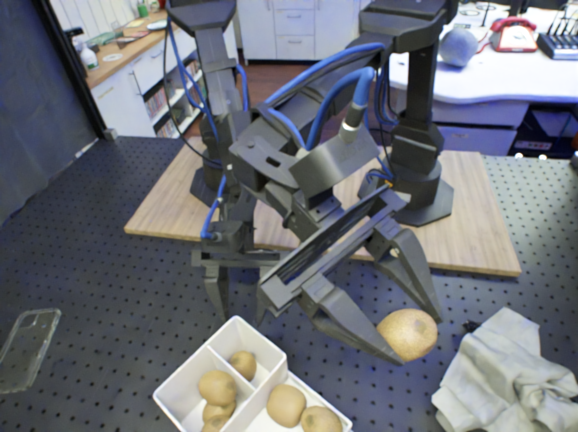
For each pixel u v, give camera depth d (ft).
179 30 8.328
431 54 1.680
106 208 2.770
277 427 1.406
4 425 1.635
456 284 2.051
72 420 1.654
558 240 2.241
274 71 12.505
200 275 2.223
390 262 1.024
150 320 2.007
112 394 1.713
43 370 1.824
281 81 11.808
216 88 1.678
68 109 3.241
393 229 0.954
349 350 1.804
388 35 1.319
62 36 2.940
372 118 9.581
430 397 1.612
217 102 1.670
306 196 0.775
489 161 2.904
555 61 5.588
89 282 2.254
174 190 2.797
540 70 5.364
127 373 1.789
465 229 2.294
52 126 3.078
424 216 2.365
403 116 2.167
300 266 1.006
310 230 0.923
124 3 8.476
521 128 6.352
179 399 1.492
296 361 1.780
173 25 8.117
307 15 11.408
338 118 9.695
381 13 1.394
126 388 1.731
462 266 2.087
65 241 2.526
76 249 2.460
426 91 1.868
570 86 4.911
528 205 2.494
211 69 1.666
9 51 2.616
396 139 2.307
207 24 1.652
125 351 1.876
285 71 12.440
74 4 7.057
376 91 1.462
